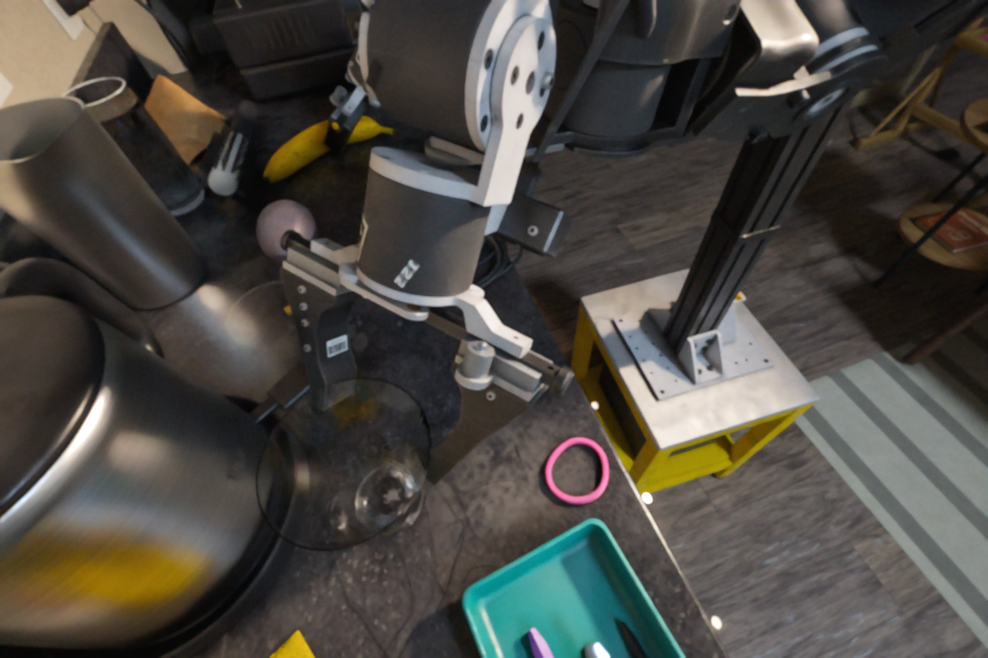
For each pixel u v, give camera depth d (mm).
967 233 1335
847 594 995
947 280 1486
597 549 282
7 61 479
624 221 1782
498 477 318
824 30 224
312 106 674
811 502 1113
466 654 258
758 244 625
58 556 177
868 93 2036
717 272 653
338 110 487
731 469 1094
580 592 269
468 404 206
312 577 288
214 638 266
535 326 395
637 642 250
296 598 282
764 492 1136
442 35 143
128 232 382
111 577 200
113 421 189
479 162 184
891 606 976
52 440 167
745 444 984
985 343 1332
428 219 173
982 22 2543
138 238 390
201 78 766
